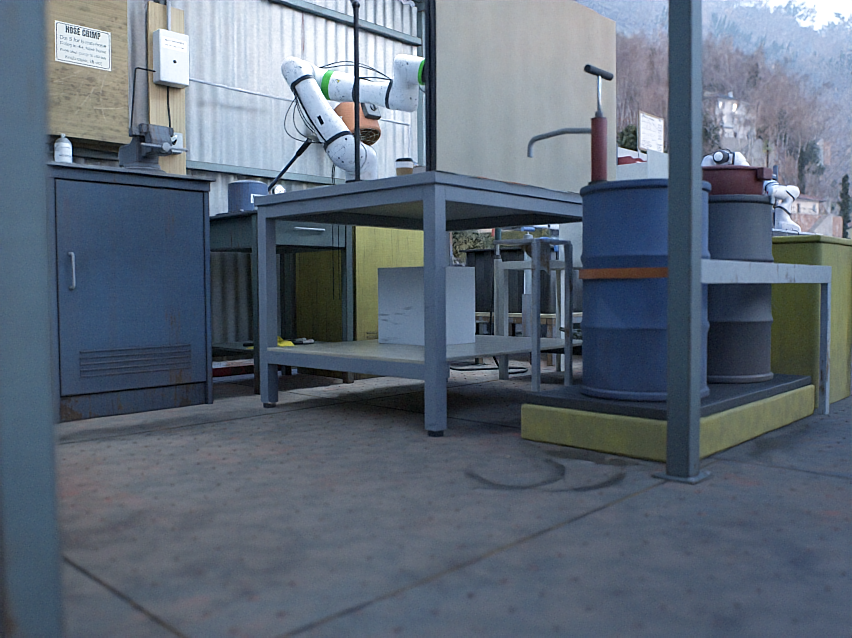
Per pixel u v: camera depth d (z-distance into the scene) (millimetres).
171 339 2903
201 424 2586
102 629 1024
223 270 3871
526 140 2611
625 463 1977
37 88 728
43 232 736
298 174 4127
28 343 729
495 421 2610
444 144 2300
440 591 1153
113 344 2739
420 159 4826
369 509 1584
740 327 2471
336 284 3852
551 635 1003
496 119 2497
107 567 1254
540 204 2726
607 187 2134
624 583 1177
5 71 706
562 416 2184
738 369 2477
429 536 1410
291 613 1077
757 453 2075
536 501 1636
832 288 2880
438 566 1257
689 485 1751
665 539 1379
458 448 2178
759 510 1548
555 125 2754
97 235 2687
